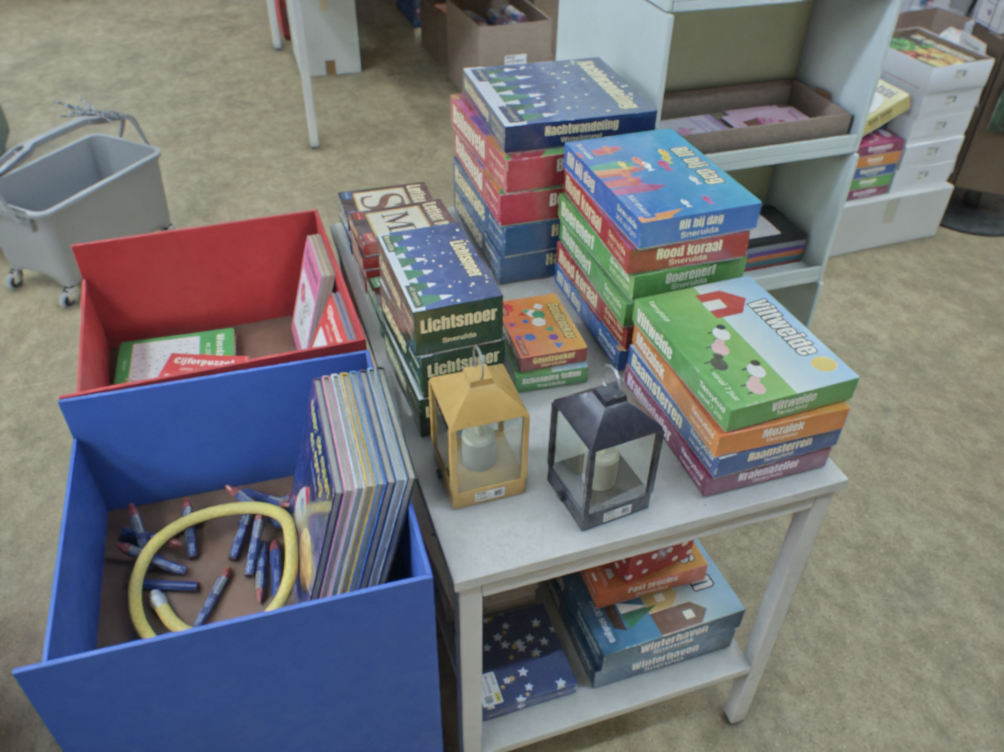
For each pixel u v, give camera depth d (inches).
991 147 111.95
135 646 34.76
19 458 80.92
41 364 92.01
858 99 65.64
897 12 60.57
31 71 159.84
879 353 96.37
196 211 119.06
